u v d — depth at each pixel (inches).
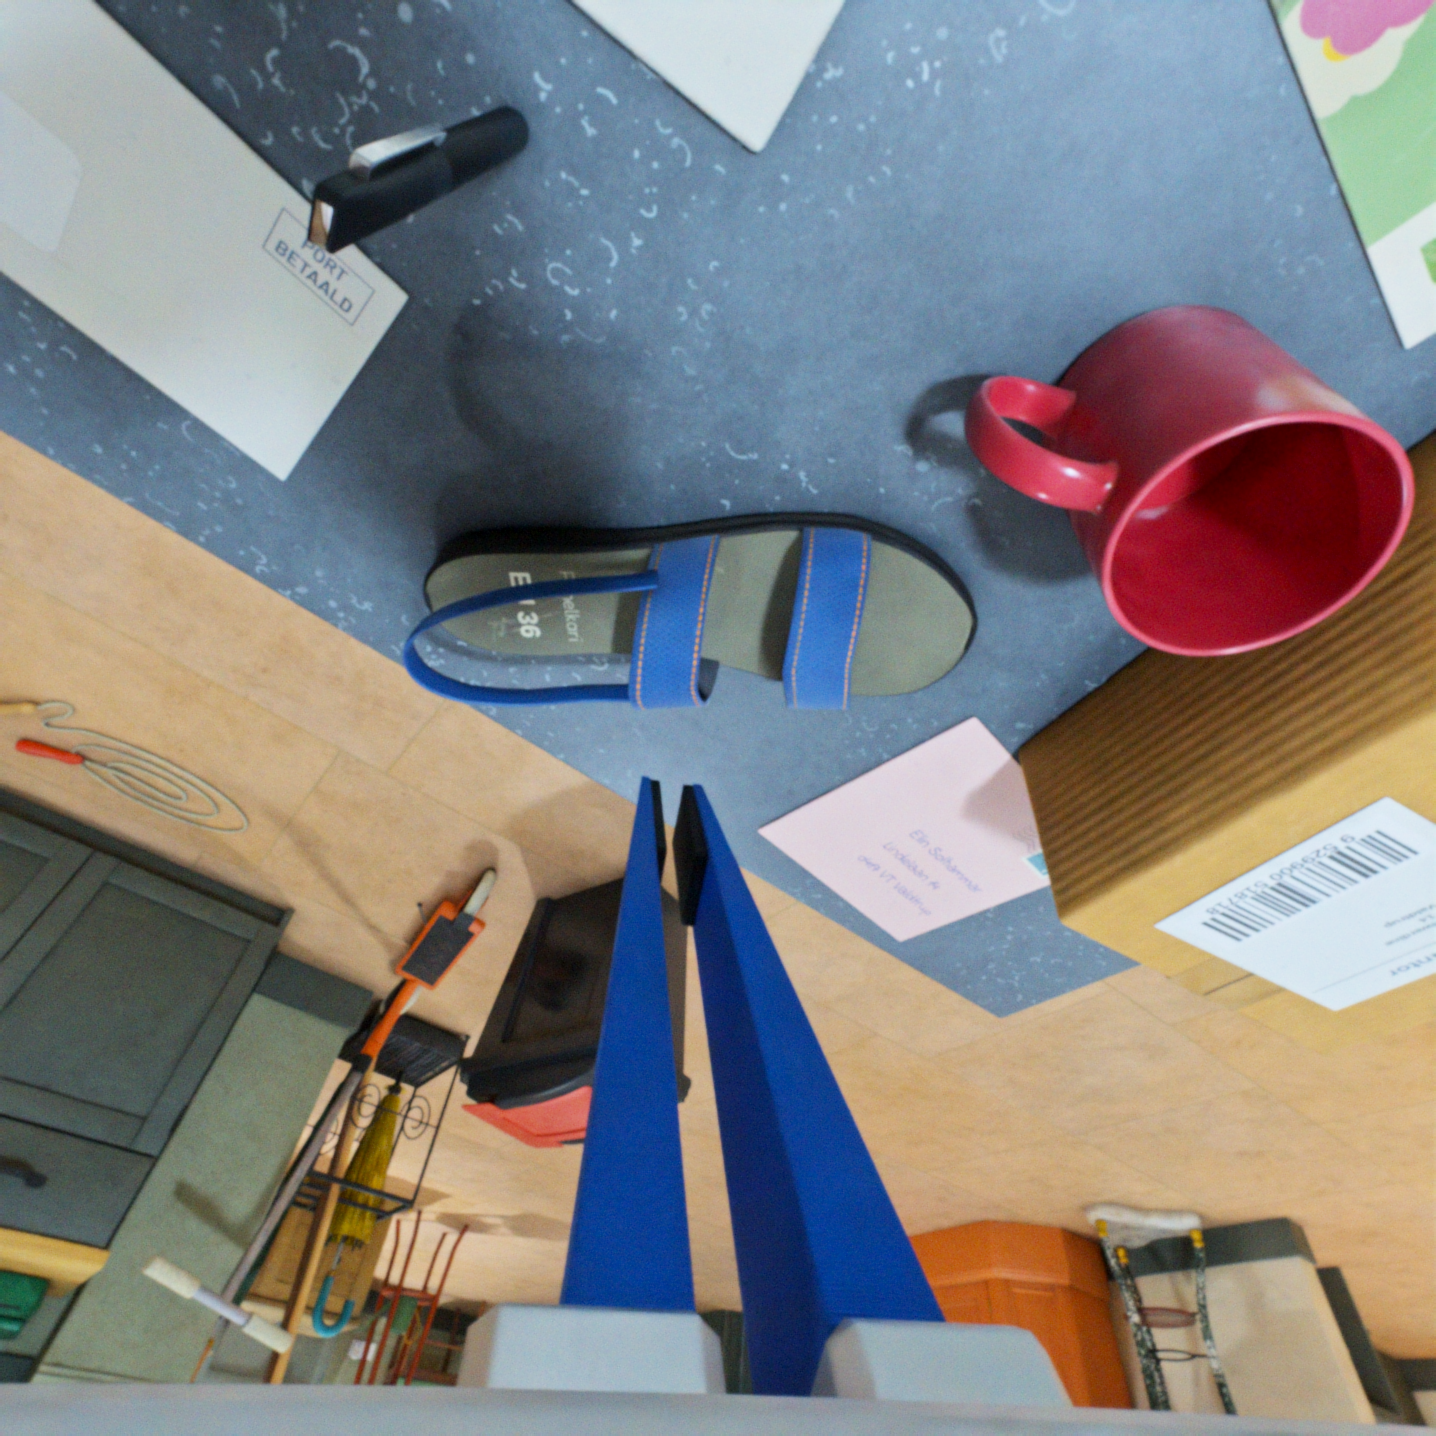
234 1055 81.60
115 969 69.43
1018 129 9.89
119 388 13.22
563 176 10.63
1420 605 10.86
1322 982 14.32
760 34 9.25
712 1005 3.91
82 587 55.56
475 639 15.18
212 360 12.67
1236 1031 82.48
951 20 9.27
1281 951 13.79
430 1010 95.25
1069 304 11.15
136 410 13.45
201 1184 74.67
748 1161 2.82
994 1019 85.06
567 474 13.58
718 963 3.93
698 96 9.69
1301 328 11.11
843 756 17.58
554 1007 65.51
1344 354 11.29
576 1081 58.72
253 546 15.14
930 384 12.06
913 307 11.35
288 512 14.56
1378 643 11.12
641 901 3.88
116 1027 67.40
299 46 9.97
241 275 11.77
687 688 12.96
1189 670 13.80
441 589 14.49
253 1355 174.10
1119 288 10.96
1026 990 23.47
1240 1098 92.49
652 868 4.28
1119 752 14.37
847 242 10.87
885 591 13.95
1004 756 17.05
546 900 76.13
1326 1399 104.13
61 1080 63.51
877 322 11.53
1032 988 23.37
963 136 9.98
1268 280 10.75
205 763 67.51
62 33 10.06
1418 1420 153.50
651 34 9.34
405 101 10.24
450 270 11.54
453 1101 114.29
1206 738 12.88
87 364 12.99
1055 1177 114.00
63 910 69.02
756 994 3.26
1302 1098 91.10
